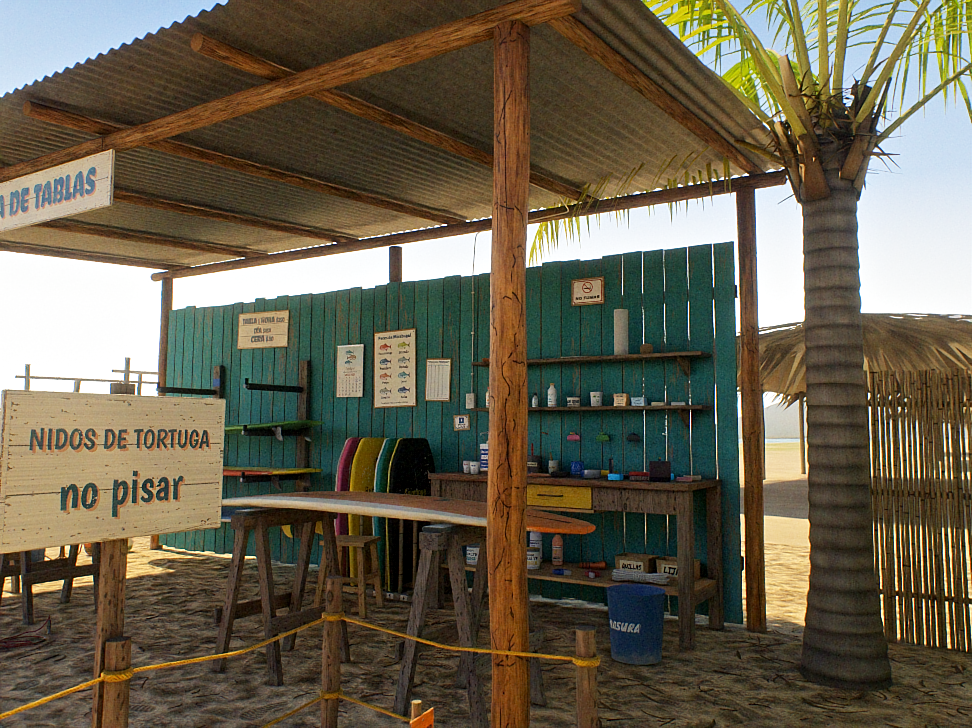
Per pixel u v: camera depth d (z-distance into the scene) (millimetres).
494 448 2430
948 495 4379
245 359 7239
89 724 3136
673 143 4549
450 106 3804
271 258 7139
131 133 3621
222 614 3827
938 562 4376
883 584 4501
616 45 3176
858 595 3698
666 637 4515
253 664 3926
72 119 3666
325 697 2546
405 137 4250
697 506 4904
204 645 4269
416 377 6158
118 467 2008
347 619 2562
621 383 5240
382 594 5224
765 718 3245
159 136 3554
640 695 3507
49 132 3992
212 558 7163
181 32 2933
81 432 1933
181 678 3705
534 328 5630
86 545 7284
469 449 5844
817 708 3374
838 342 3824
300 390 6704
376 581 5204
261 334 7137
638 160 4817
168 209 5404
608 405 5277
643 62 3373
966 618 4282
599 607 5267
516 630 2367
